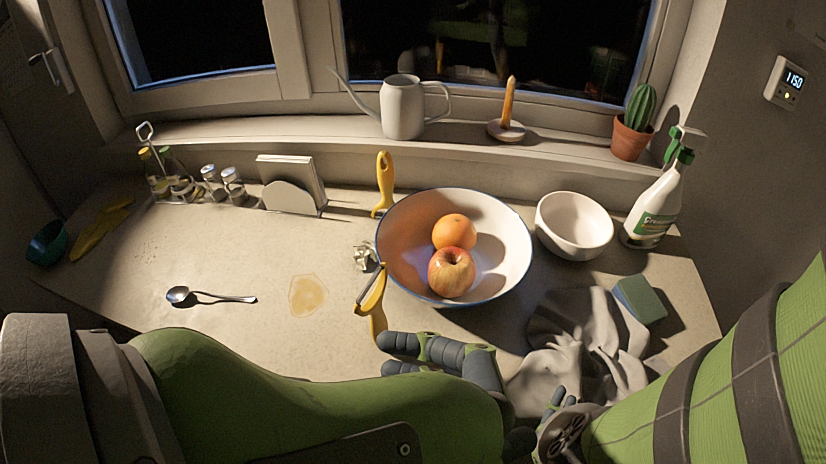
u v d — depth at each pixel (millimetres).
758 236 619
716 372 66
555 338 451
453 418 76
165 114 776
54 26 459
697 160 533
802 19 246
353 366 454
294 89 672
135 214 703
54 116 685
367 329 496
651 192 512
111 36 590
